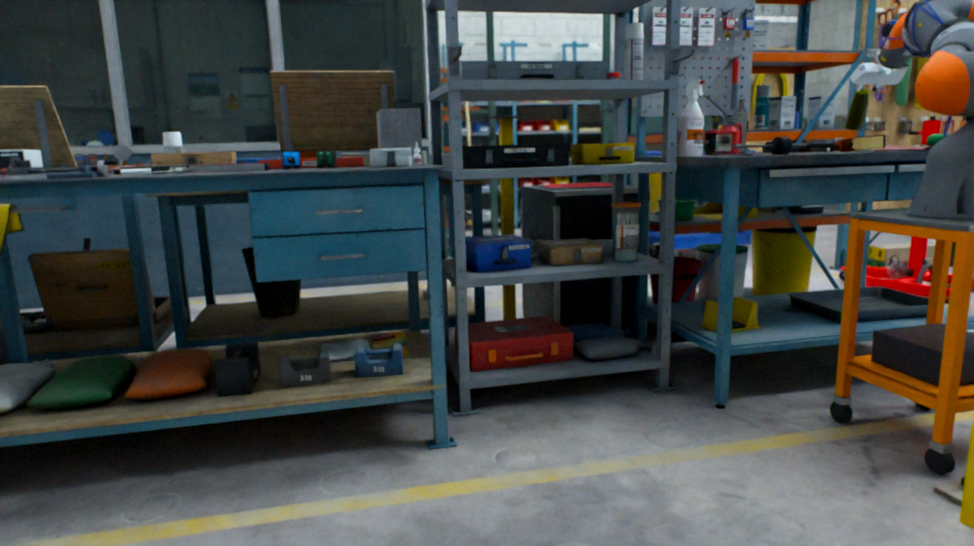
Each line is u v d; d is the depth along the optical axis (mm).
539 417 2130
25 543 1504
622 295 2813
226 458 1902
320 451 1930
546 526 1515
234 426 2127
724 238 2054
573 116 7139
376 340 2359
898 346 1850
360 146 2595
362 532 1511
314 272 1743
